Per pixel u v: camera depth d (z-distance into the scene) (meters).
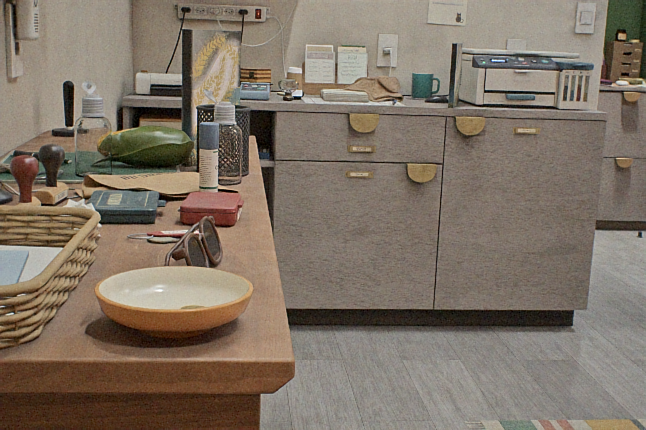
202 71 1.375
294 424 2.320
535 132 2.959
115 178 1.144
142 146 1.304
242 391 0.596
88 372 0.583
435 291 3.048
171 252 0.762
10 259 0.754
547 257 3.062
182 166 1.382
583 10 3.387
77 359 0.582
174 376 0.589
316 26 3.308
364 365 2.748
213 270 0.696
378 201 2.960
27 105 1.612
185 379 0.591
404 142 2.927
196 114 1.375
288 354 0.604
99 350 0.597
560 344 3.006
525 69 2.994
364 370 2.707
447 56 3.380
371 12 3.317
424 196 2.972
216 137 1.102
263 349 0.611
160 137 1.310
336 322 3.108
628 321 3.281
